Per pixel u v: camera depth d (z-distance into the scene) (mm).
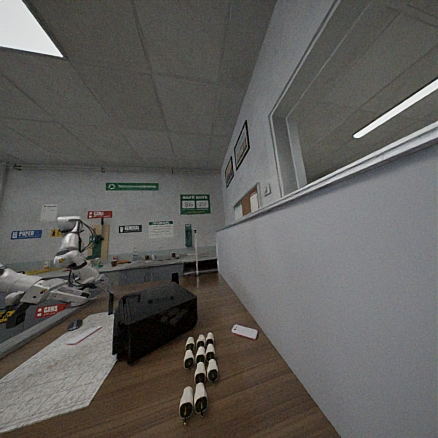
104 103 1287
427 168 163
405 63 1152
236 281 984
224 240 1330
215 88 1232
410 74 1240
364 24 523
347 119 1697
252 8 813
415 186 173
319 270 314
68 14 784
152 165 2374
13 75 1034
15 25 799
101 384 424
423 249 169
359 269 236
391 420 205
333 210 276
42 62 975
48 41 869
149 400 373
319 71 662
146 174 2404
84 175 2199
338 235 269
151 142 1831
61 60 973
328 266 292
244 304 835
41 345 625
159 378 432
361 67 1156
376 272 214
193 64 1051
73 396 395
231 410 338
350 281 251
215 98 1326
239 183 1609
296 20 655
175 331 602
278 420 314
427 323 168
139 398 380
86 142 1744
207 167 2594
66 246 727
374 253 216
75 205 2102
